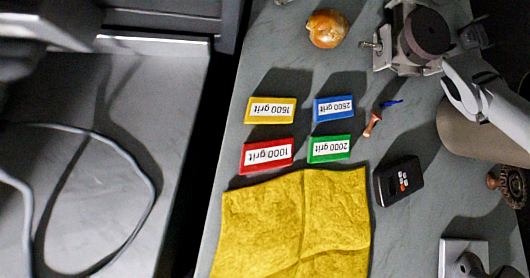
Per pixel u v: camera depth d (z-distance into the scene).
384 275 0.484
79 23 0.256
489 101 0.422
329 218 0.470
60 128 0.322
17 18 0.199
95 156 0.343
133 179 0.353
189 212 0.864
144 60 0.408
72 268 0.301
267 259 0.403
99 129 0.355
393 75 0.675
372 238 0.498
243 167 0.420
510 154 0.482
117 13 0.304
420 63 0.633
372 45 0.620
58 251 0.301
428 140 0.654
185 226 0.813
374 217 0.515
